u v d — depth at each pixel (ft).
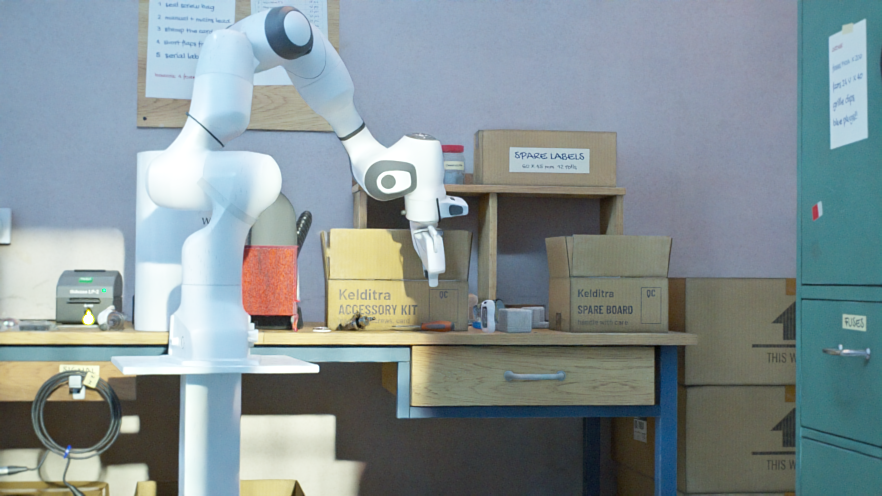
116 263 12.434
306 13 12.691
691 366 10.966
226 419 8.742
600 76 13.122
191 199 8.790
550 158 12.389
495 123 12.965
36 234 12.337
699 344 10.976
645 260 10.667
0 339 9.769
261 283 10.246
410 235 10.649
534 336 10.329
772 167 13.353
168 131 12.525
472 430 12.874
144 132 12.493
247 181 8.700
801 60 9.382
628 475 12.545
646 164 13.170
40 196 12.349
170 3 12.514
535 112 13.023
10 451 12.266
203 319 8.560
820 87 9.073
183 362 8.396
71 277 11.383
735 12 13.331
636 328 10.662
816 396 9.075
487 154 12.325
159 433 12.458
